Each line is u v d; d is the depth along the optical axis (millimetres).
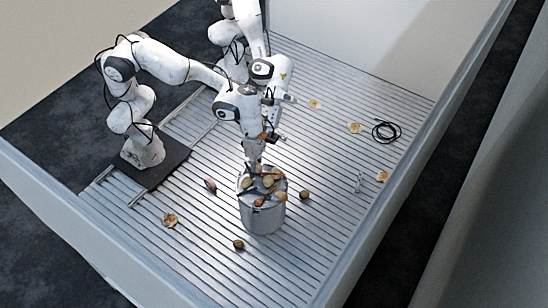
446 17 1874
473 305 1142
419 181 2993
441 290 1698
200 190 1904
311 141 2074
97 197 1886
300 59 2457
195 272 1666
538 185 1130
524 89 2386
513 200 1312
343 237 1753
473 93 3534
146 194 1893
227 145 2064
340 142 2079
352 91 2288
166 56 1369
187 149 2017
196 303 668
